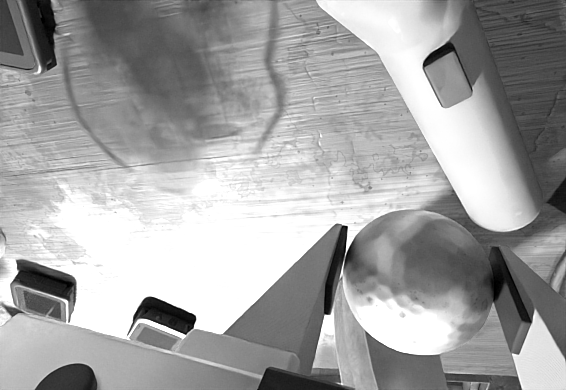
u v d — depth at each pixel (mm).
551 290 86
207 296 331
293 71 185
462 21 125
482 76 137
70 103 216
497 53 166
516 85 174
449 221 101
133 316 375
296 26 171
